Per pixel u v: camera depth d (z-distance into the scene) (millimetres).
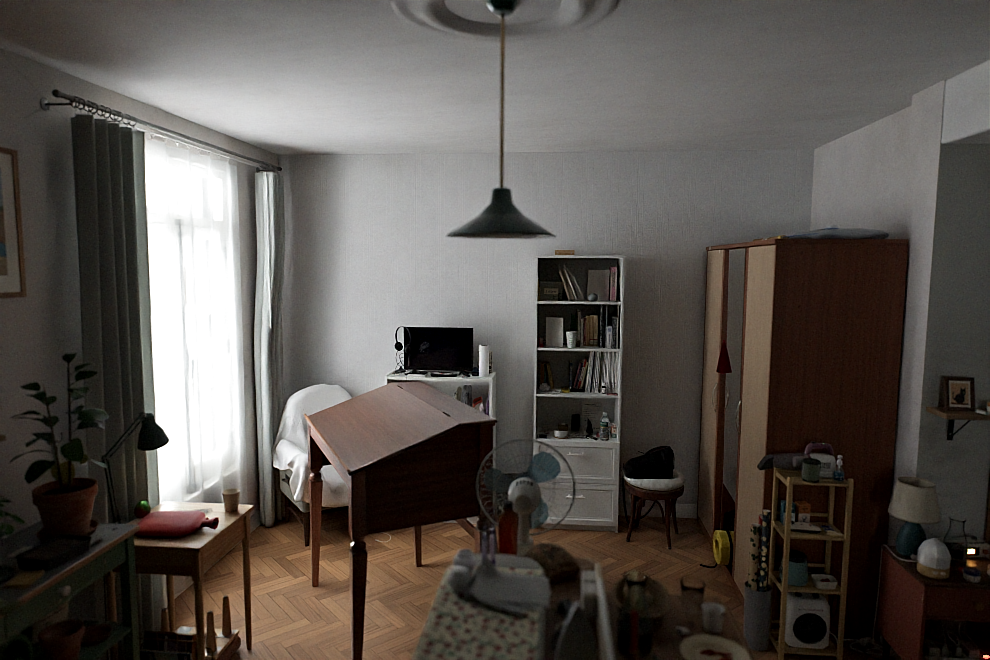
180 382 3597
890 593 2924
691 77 2792
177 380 3578
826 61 2561
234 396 4111
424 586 3774
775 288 3134
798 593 3119
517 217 1997
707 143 4307
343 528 4590
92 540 2469
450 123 3742
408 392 3600
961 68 2640
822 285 3111
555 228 4720
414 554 4027
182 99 3227
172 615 3166
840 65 2611
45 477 2706
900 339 3101
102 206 2786
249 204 4440
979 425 2928
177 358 3572
